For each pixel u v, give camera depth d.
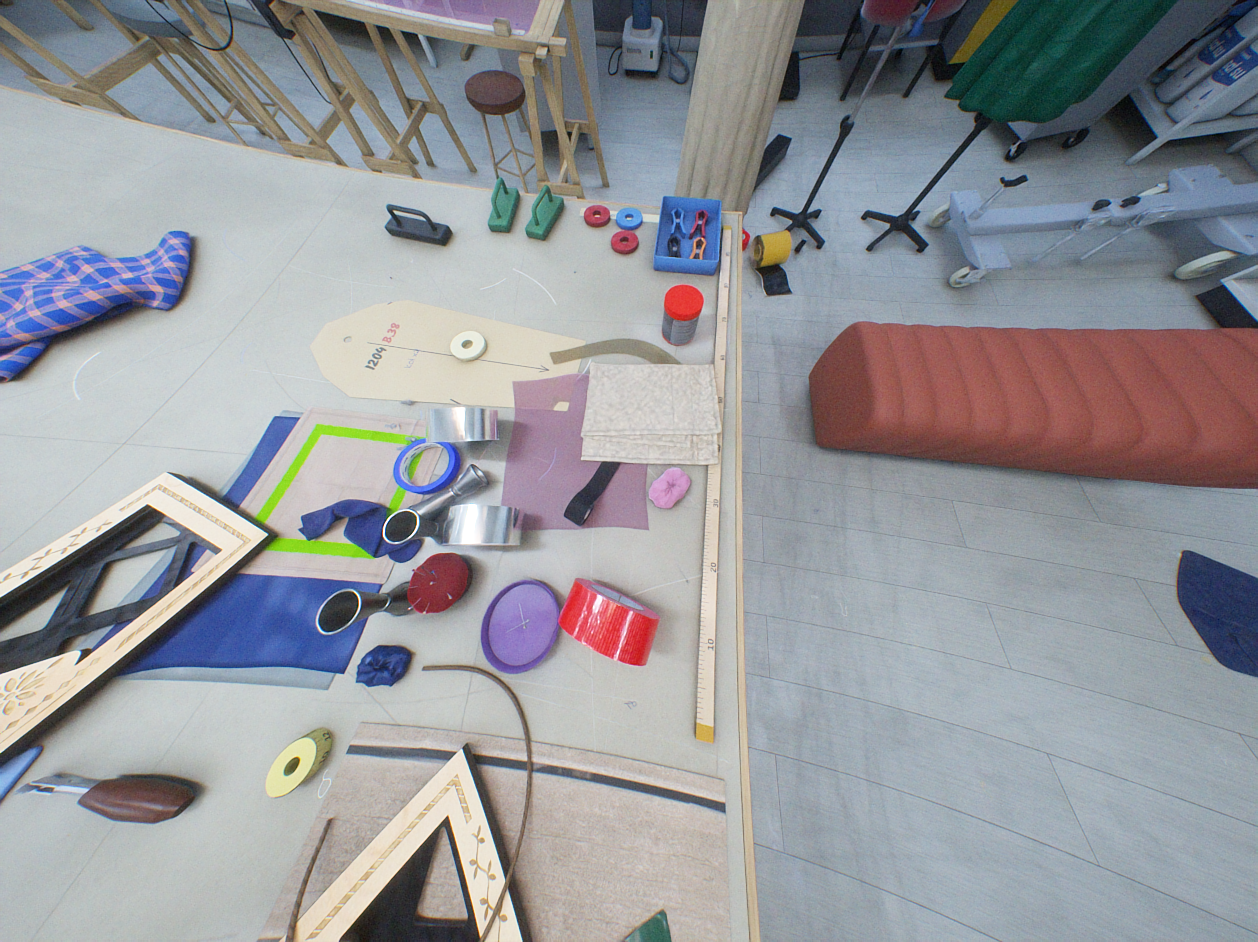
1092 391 1.123
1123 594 1.316
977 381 1.140
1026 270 1.939
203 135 2.409
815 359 1.730
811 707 1.161
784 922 1.004
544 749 0.427
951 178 2.264
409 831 0.390
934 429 1.127
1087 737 1.163
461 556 0.517
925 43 2.418
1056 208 1.823
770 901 1.014
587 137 2.410
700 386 0.625
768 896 1.017
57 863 0.422
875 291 1.909
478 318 0.706
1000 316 1.820
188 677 0.471
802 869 1.034
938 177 1.807
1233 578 1.345
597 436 0.582
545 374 0.648
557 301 0.726
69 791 0.430
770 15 1.321
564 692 0.449
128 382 0.643
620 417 0.593
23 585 0.502
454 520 0.441
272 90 1.724
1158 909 1.055
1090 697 1.200
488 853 0.382
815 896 1.020
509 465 0.575
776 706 1.161
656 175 2.359
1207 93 2.068
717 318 0.692
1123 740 1.166
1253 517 1.428
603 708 0.442
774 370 1.704
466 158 2.300
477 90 1.784
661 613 0.483
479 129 2.560
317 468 0.575
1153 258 1.934
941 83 2.664
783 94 2.574
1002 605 1.289
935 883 1.038
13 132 0.881
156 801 0.416
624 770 0.419
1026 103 1.439
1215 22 2.197
